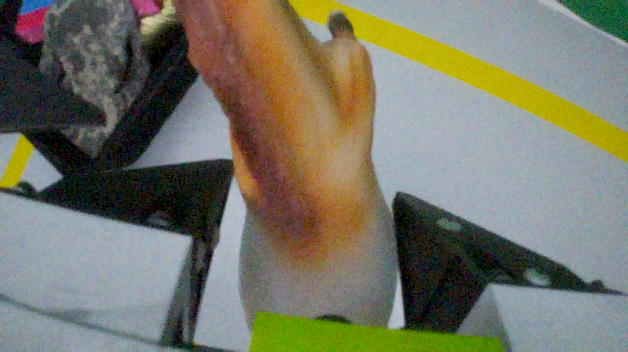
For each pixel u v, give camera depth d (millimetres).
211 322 468
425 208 121
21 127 117
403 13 524
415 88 502
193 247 68
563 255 444
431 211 119
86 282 53
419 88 501
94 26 453
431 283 95
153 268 58
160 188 88
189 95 529
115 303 51
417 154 485
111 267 56
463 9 518
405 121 495
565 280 83
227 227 489
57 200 68
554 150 470
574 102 479
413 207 119
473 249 95
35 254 54
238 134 87
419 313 97
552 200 458
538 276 79
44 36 457
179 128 521
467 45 507
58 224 60
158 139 521
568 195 457
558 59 492
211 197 90
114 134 430
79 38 466
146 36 482
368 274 116
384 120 497
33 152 538
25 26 451
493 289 70
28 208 60
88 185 79
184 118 523
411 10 524
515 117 483
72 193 73
